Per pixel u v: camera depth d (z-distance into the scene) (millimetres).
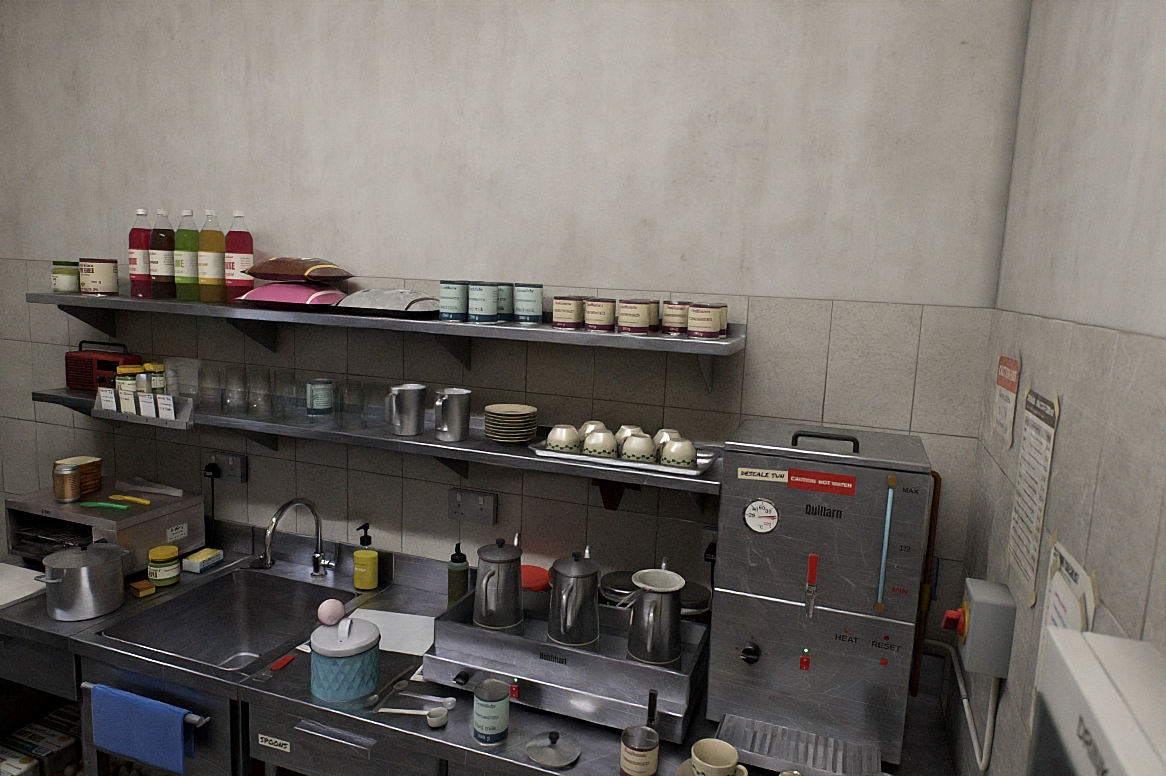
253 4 2299
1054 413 1104
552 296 2073
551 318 2079
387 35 2157
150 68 2464
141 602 2154
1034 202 1405
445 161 2141
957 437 1768
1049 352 1177
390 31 2152
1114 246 931
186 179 2467
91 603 2035
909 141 1734
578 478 2110
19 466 2903
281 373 2421
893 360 1796
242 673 1809
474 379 2185
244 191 2393
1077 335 1035
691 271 1940
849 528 1512
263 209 2376
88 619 2041
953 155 1707
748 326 1902
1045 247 1287
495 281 2131
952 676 1794
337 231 2291
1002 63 1654
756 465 1561
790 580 1564
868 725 1545
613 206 1990
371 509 2364
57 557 2045
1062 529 1021
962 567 1797
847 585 1526
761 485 1562
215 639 2347
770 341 1888
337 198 2278
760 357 1901
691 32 1870
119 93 2521
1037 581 1122
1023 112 1591
